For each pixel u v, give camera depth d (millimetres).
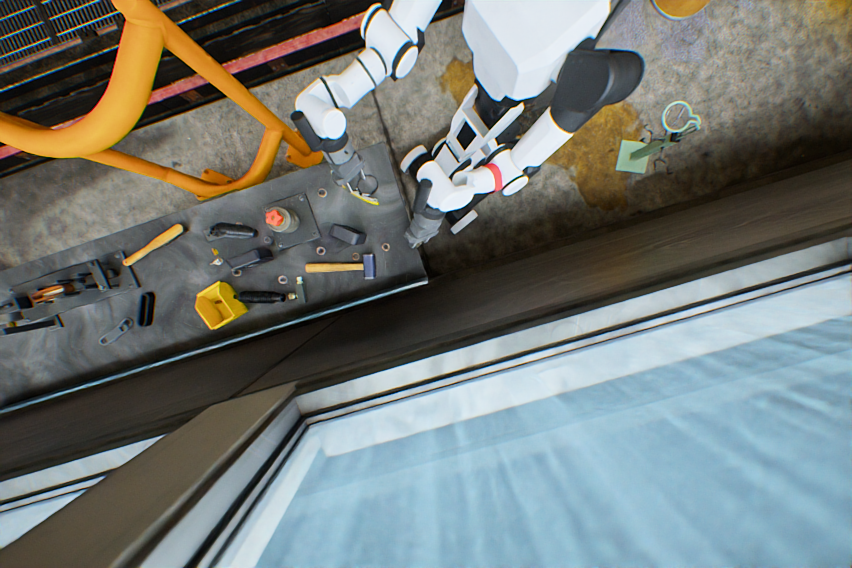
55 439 894
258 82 1691
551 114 598
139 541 310
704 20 1630
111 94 760
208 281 983
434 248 1845
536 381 672
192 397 883
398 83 1702
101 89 1702
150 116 1712
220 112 1740
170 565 312
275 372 872
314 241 957
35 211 1845
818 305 636
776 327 645
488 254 1846
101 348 1025
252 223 951
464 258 1852
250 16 1633
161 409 856
